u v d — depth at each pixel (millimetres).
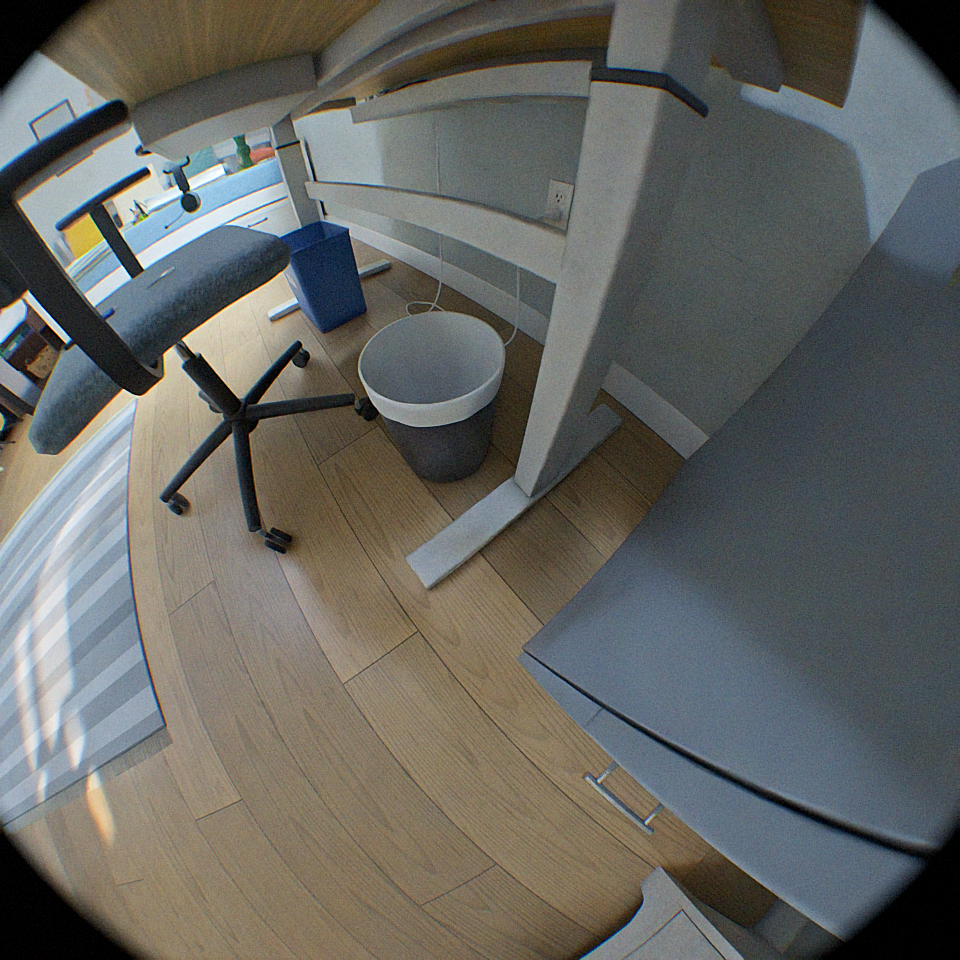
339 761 334
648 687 115
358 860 231
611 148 119
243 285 272
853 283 171
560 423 353
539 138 427
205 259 249
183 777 248
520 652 448
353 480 615
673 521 343
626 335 614
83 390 165
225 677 383
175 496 527
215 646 412
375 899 185
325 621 465
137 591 438
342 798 297
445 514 579
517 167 517
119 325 192
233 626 439
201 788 247
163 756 259
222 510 567
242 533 541
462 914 177
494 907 187
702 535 221
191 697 346
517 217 276
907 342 64
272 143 1358
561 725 380
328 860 221
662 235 185
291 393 753
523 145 463
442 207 343
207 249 270
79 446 670
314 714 375
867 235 142
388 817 286
